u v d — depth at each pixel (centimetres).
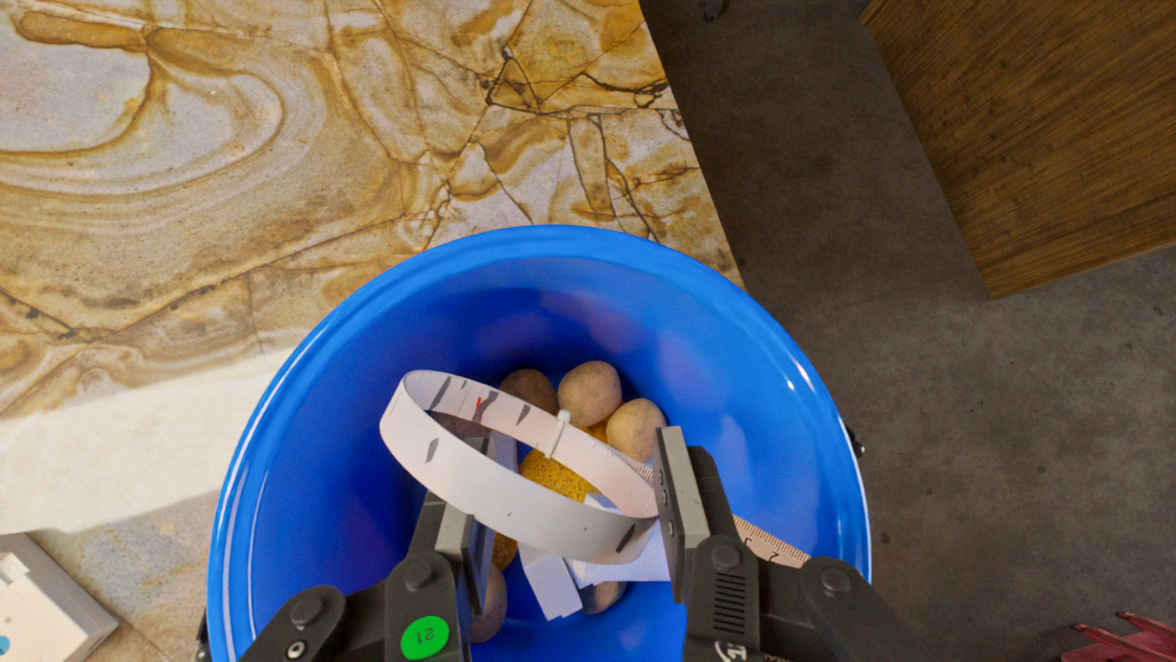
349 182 52.2
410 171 53.4
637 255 25.9
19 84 50.1
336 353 23.1
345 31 55.9
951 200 171.2
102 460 44.0
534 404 44.8
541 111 56.9
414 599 9.9
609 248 25.8
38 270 46.6
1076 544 151.9
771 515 29.9
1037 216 147.3
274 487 22.4
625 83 59.1
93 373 45.4
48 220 47.7
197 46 53.3
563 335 38.6
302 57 54.6
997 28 144.9
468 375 42.8
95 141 49.8
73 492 43.2
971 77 155.1
